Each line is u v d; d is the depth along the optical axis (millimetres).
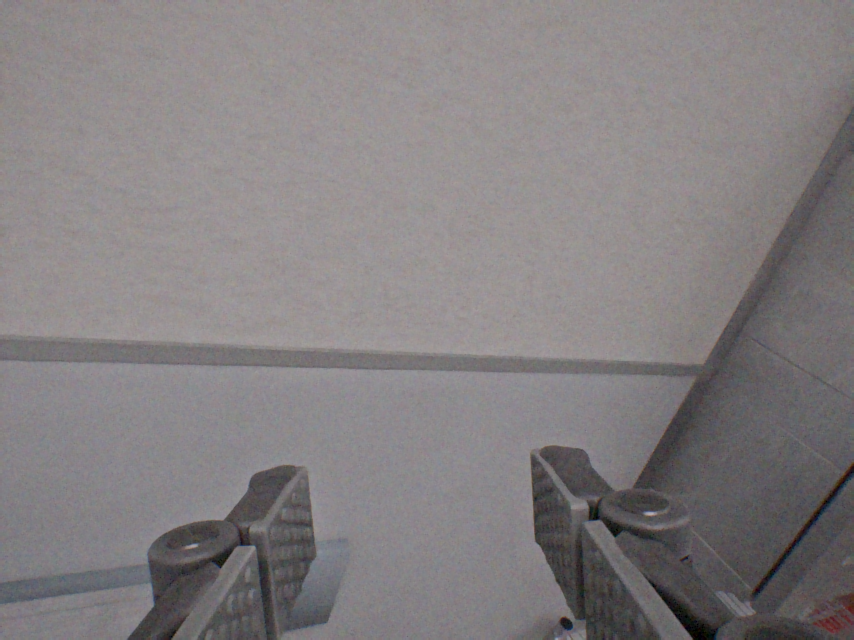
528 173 564
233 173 451
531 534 916
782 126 675
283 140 454
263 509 114
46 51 366
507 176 556
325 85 445
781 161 706
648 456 941
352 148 480
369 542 757
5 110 373
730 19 568
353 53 442
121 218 435
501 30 480
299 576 127
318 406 605
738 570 843
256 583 99
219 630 83
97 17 368
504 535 884
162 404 528
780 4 583
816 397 763
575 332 712
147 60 390
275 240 493
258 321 526
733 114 634
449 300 605
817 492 756
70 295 448
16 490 512
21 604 499
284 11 409
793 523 780
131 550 601
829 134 717
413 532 785
